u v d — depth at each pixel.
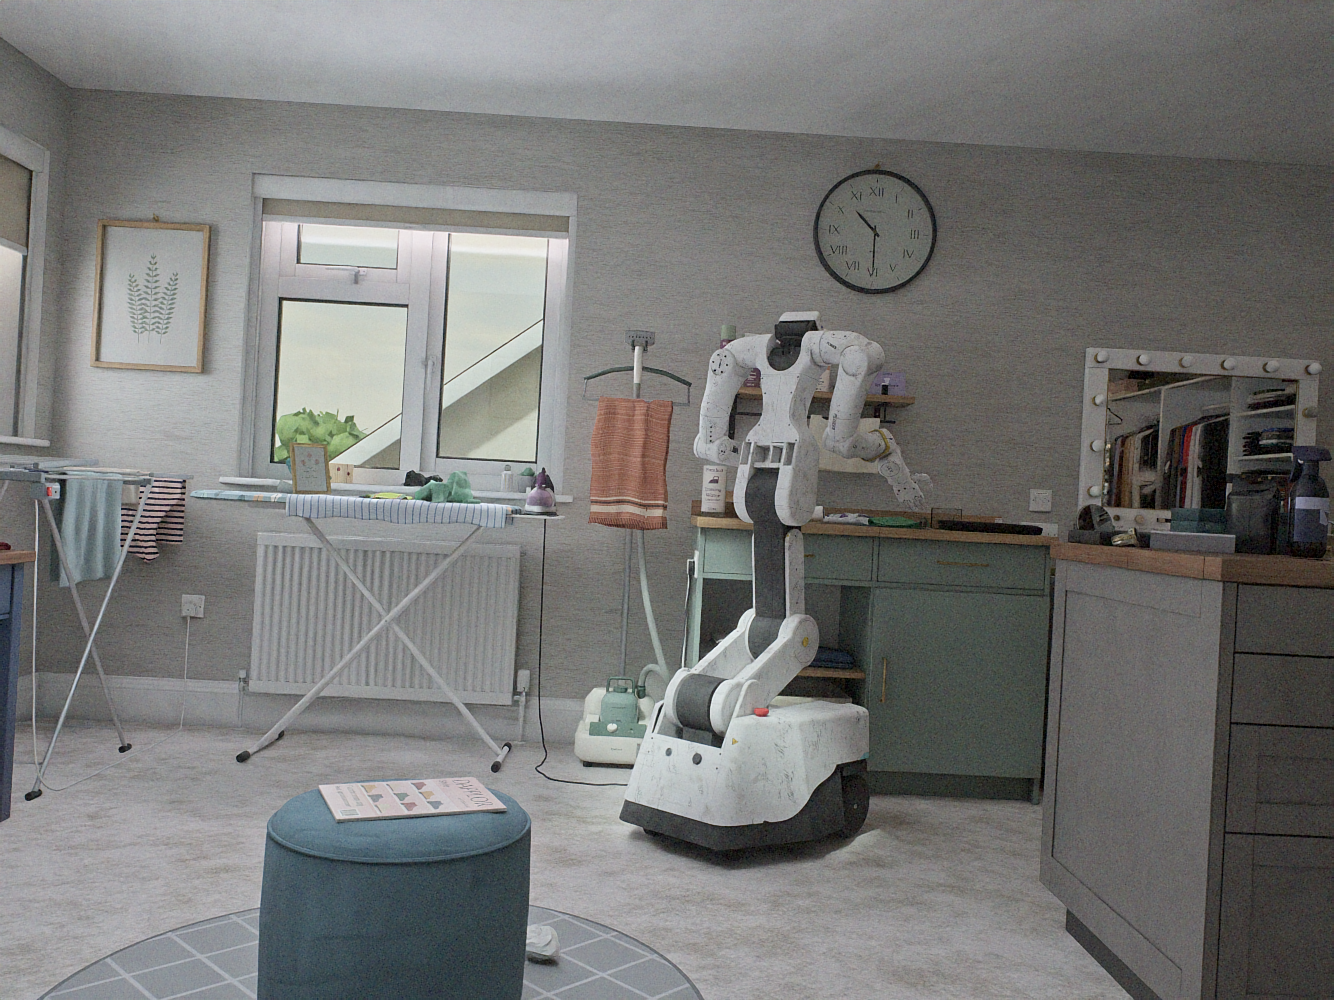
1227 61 3.455
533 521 4.296
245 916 2.397
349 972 1.694
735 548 3.713
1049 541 3.697
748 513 3.289
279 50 3.780
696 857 2.983
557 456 4.338
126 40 3.766
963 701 3.710
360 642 3.888
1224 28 3.230
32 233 4.121
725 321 4.314
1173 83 3.647
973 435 4.336
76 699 4.238
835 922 2.565
